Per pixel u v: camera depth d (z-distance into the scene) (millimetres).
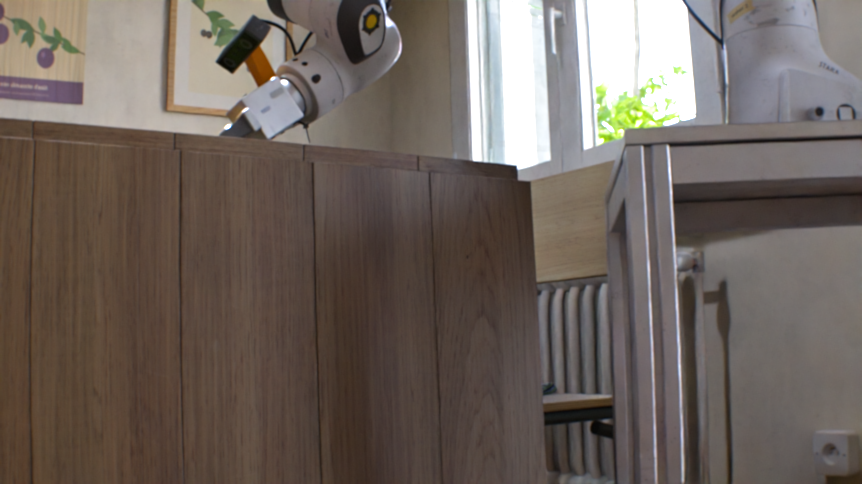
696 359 2014
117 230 831
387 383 950
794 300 1788
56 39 2760
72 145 821
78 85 2778
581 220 1567
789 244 1806
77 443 781
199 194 878
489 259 1041
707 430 1870
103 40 2840
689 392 2027
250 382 875
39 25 2736
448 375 989
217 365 861
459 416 988
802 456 1743
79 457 780
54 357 783
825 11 1741
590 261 1524
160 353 834
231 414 860
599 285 2188
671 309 798
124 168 844
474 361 1009
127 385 813
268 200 915
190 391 843
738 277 1921
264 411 877
